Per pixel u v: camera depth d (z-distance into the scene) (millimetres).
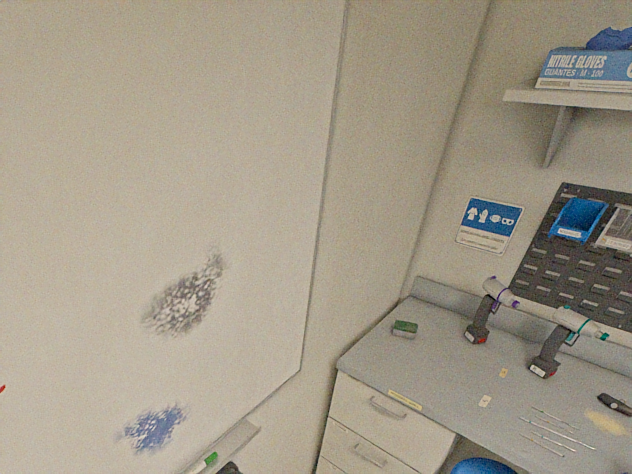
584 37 994
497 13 1084
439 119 1191
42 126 435
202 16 508
